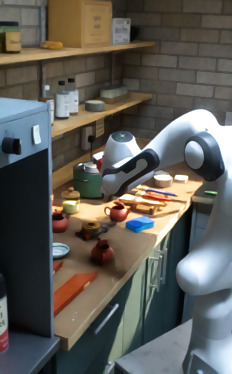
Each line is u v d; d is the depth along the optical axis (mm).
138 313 1989
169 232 2224
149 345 1504
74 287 1474
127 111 2974
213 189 2381
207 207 2320
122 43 2407
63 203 2073
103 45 2183
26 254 1218
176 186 2435
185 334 1562
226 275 1239
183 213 2377
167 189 2389
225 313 1291
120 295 1719
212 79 2703
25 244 1209
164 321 2411
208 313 1298
